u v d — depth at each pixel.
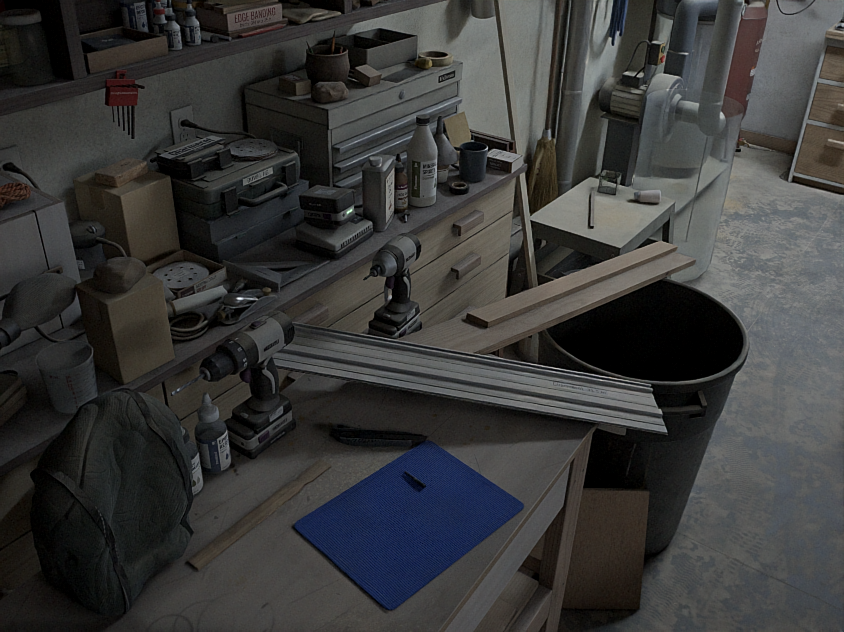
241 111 2.303
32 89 1.535
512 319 1.903
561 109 3.871
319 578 1.237
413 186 2.246
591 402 1.591
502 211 2.608
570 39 3.692
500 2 2.823
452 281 2.490
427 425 1.552
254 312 1.780
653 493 2.188
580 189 3.539
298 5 2.131
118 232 1.866
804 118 4.679
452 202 2.309
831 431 2.889
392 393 1.634
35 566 1.520
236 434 1.448
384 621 1.174
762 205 4.576
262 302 1.793
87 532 1.051
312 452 1.478
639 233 3.201
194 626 1.156
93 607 1.131
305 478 1.416
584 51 3.709
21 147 1.803
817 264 3.984
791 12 4.952
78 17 1.804
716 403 2.069
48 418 1.459
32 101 1.530
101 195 1.837
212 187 1.894
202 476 1.417
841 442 2.838
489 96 3.383
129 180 1.869
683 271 3.880
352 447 1.493
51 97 1.559
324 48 2.272
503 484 1.422
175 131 2.130
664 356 2.472
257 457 1.463
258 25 1.967
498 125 3.524
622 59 4.388
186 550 1.275
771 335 3.420
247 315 1.764
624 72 4.469
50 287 1.471
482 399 1.541
